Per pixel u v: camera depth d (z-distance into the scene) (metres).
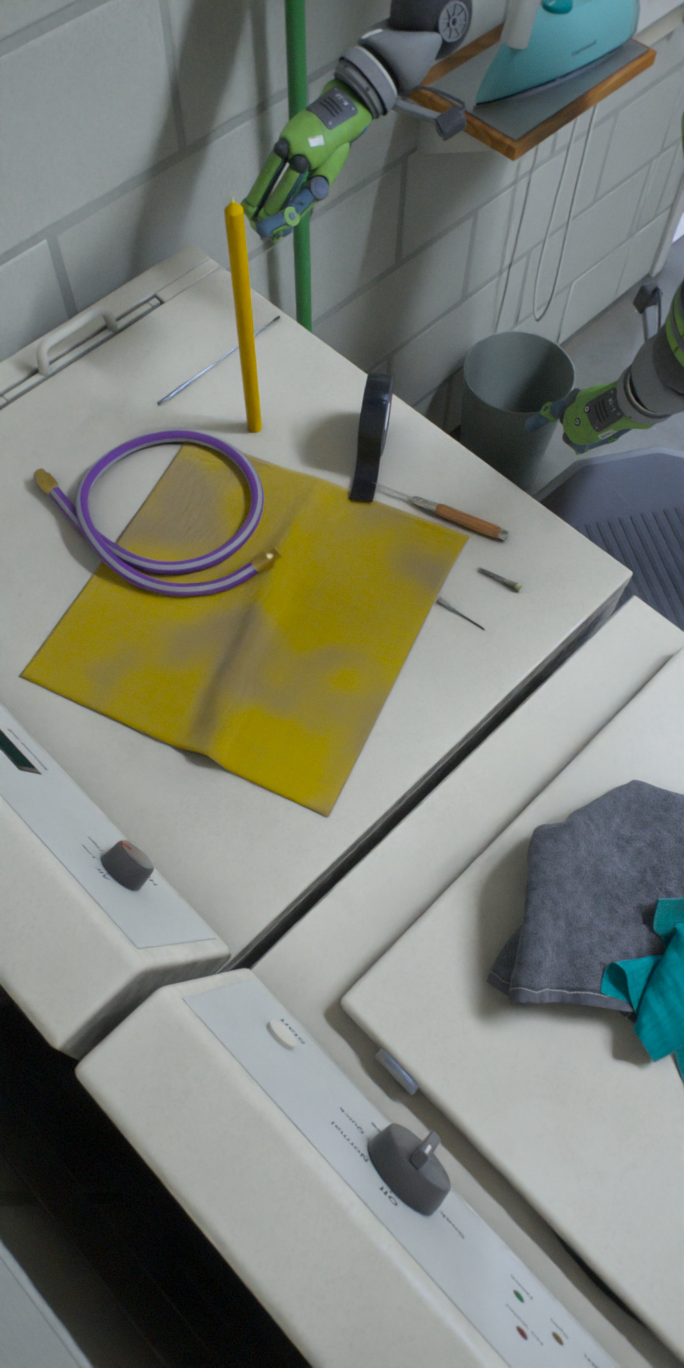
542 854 0.796
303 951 0.835
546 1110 0.759
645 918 0.800
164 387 1.123
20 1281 0.657
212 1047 0.637
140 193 1.173
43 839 0.710
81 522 1.005
